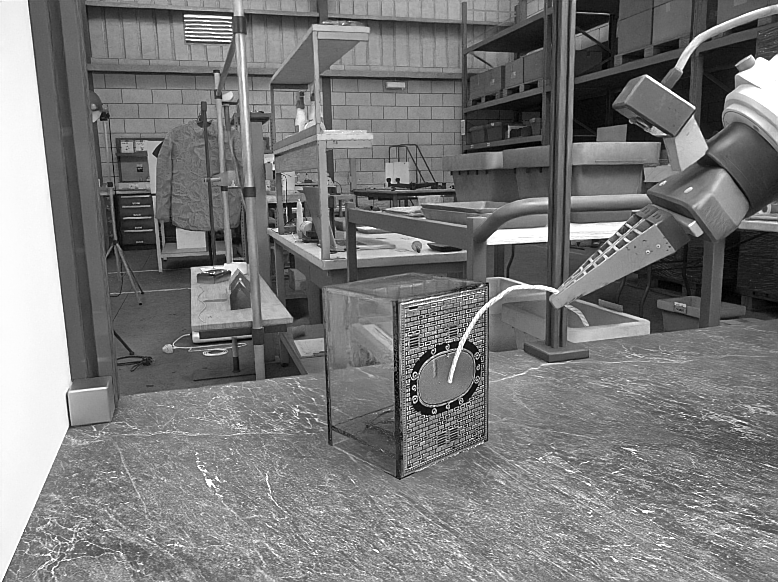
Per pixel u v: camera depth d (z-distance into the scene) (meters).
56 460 0.535
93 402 0.609
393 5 11.145
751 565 0.370
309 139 2.016
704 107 7.748
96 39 9.895
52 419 0.539
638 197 0.956
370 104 11.091
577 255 7.868
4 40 0.479
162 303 5.363
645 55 6.910
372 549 0.395
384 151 11.298
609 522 0.420
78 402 0.605
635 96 0.419
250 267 1.865
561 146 0.757
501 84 10.172
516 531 0.412
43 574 0.378
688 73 7.670
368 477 0.491
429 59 11.468
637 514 0.429
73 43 0.591
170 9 10.141
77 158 0.608
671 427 0.573
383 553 0.391
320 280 2.686
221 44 10.426
